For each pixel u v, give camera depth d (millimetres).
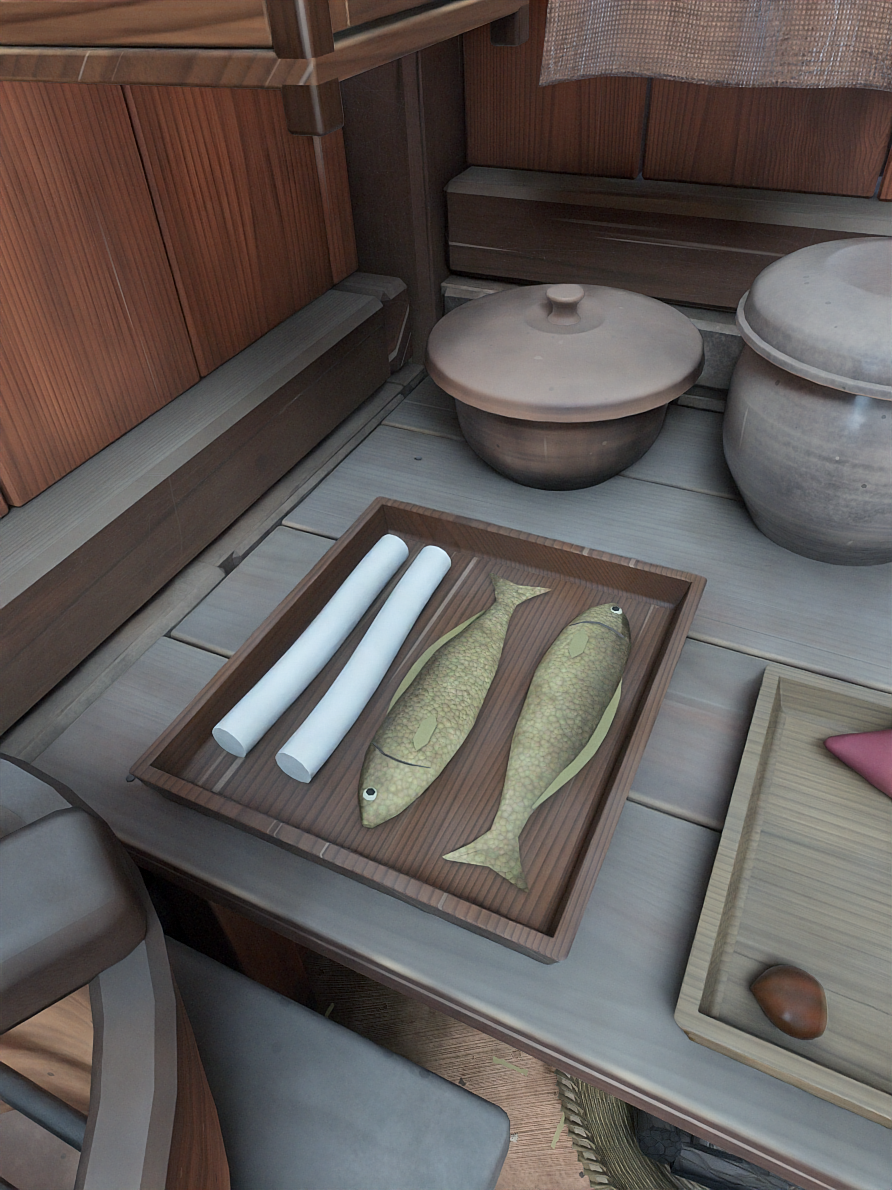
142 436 611
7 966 189
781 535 609
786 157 702
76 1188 176
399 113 728
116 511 551
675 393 604
